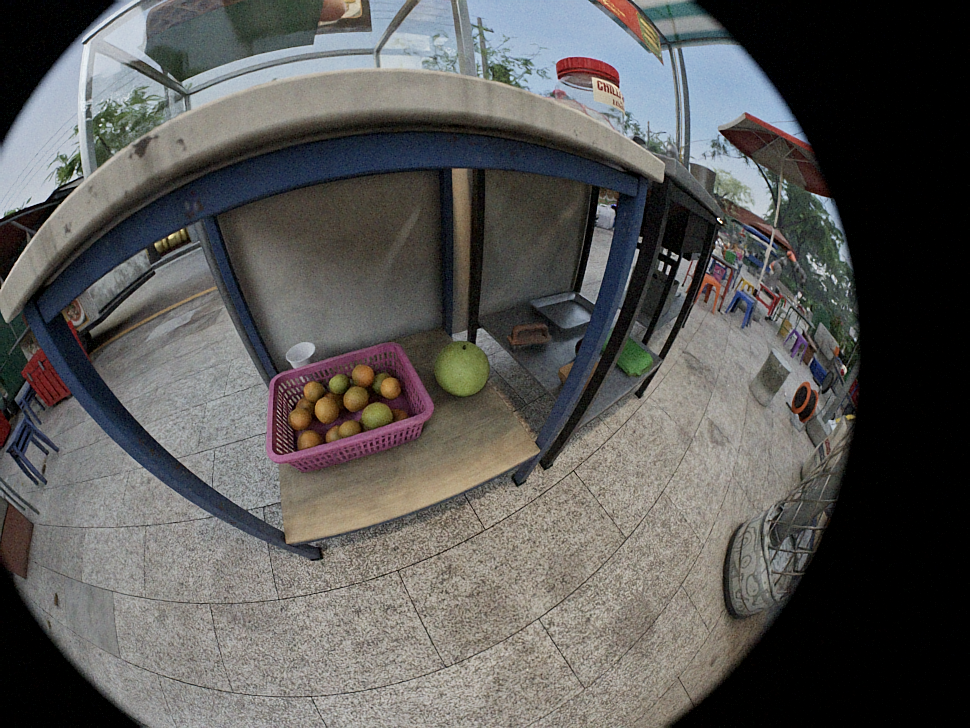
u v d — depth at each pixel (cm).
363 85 7.5
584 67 10.6
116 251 7.9
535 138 13.5
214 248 48.7
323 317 76.3
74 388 9.4
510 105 9.5
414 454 54.7
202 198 9.2
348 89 7.4
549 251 89.8
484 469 50.0
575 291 104.8
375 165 11.6
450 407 64.0
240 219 50.9
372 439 50.4
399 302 82.4
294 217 56.2
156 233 8.9
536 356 75.5
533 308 94.2
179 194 8.4
